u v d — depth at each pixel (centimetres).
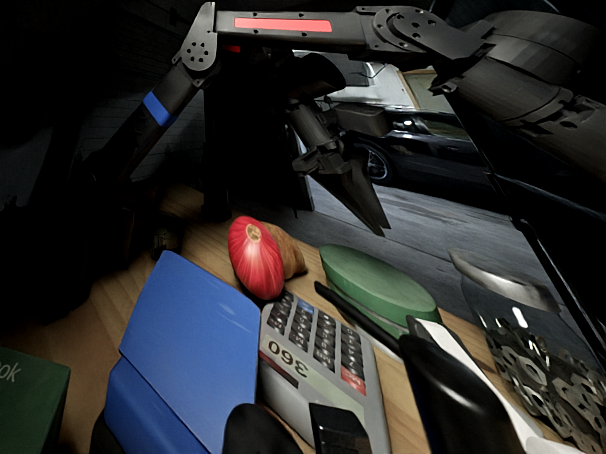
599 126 14.3
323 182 27.6
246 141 293.5
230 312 16.7
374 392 16.8
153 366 14.6
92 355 18.4
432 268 166.6
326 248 30.2
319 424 11.0
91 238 25.3
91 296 23.7
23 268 26.3
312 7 338.0
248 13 29.6
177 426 12.5
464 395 6.8
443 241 210.6
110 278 26.3
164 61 266.8
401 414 16.9
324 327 21.6
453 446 6.6
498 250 205.7
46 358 17.8
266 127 313.2
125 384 14.0
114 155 26.7
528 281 20.0
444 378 7.2
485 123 112.9
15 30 127.8
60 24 186.2
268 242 26.5
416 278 153.1
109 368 17.6
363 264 27.7
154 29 271.6
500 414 6.5
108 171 26.0
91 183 25.7
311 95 30.0
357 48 23.5
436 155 358.0
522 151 91.6
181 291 18.4
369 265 27.6
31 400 11.9
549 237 95.2
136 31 246.2
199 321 16.3
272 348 18.9
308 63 29.7
